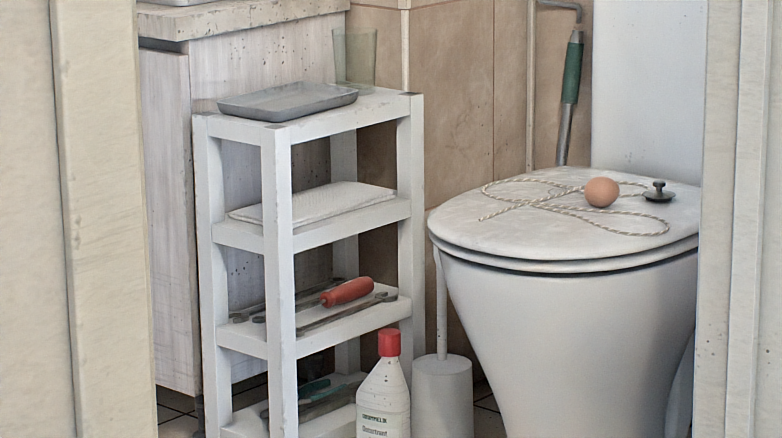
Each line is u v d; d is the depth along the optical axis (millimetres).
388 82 2832
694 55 2630
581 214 2441
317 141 2861
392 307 2761
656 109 2694
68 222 1143
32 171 1124
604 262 2315
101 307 1171
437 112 2880
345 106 2644
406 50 2795
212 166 2613
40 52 1113
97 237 1159
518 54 3016
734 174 1947
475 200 2524
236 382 3097
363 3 2832
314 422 2731
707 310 2008
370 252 2938
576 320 2352
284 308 2574
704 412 2040
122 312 1186
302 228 2600
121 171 1165
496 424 2900
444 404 2745
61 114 1124
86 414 1178
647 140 2717
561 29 2988
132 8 1163
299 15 2764
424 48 2828
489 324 2405
